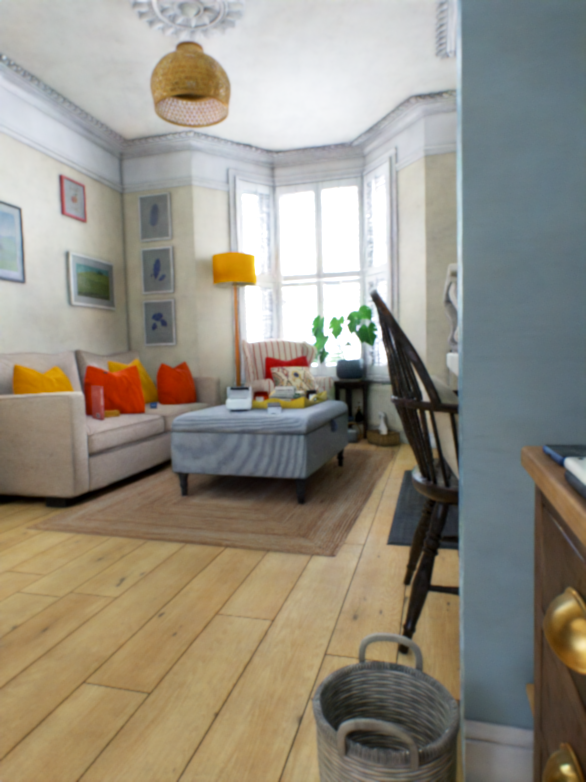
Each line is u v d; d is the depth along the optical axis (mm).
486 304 922
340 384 4935
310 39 3345
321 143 4994
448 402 1375
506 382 923
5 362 3324
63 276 4264
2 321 3657
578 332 887
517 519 934
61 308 4238
